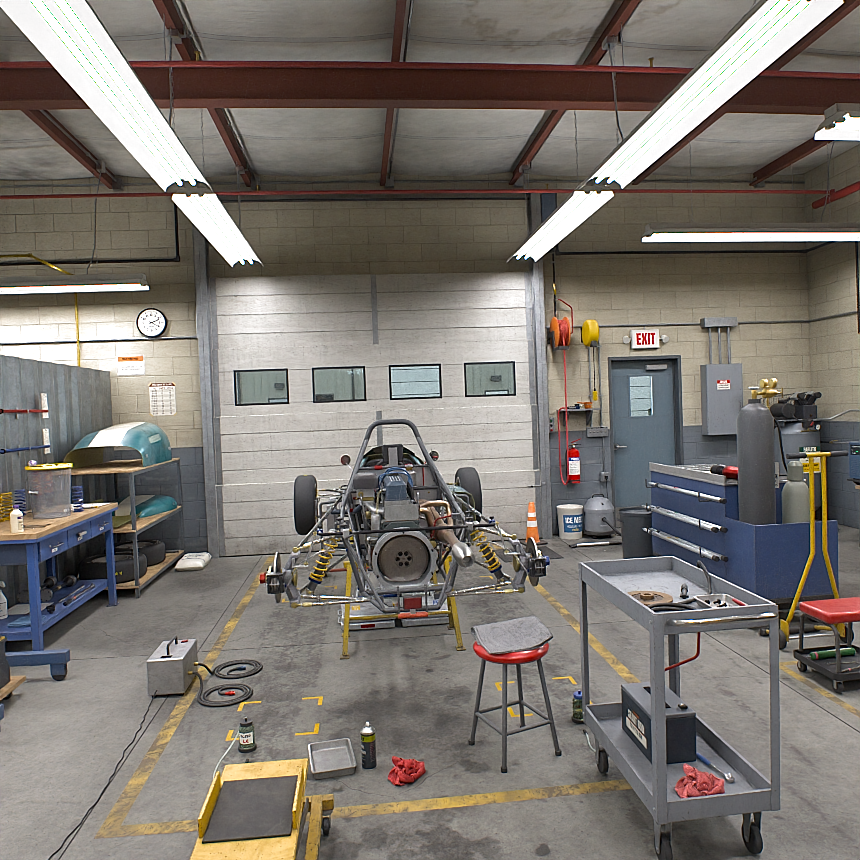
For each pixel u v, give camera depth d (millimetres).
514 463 7947
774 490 4533
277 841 2011
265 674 4122
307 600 5725
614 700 3575
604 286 8185
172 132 3923
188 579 6609
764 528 4425
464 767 2967
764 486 4497
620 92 5334
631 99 5345
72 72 3171
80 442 6316
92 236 7565
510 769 2935
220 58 5146
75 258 7551
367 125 6510
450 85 5195
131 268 7617
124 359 7628
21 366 5591
